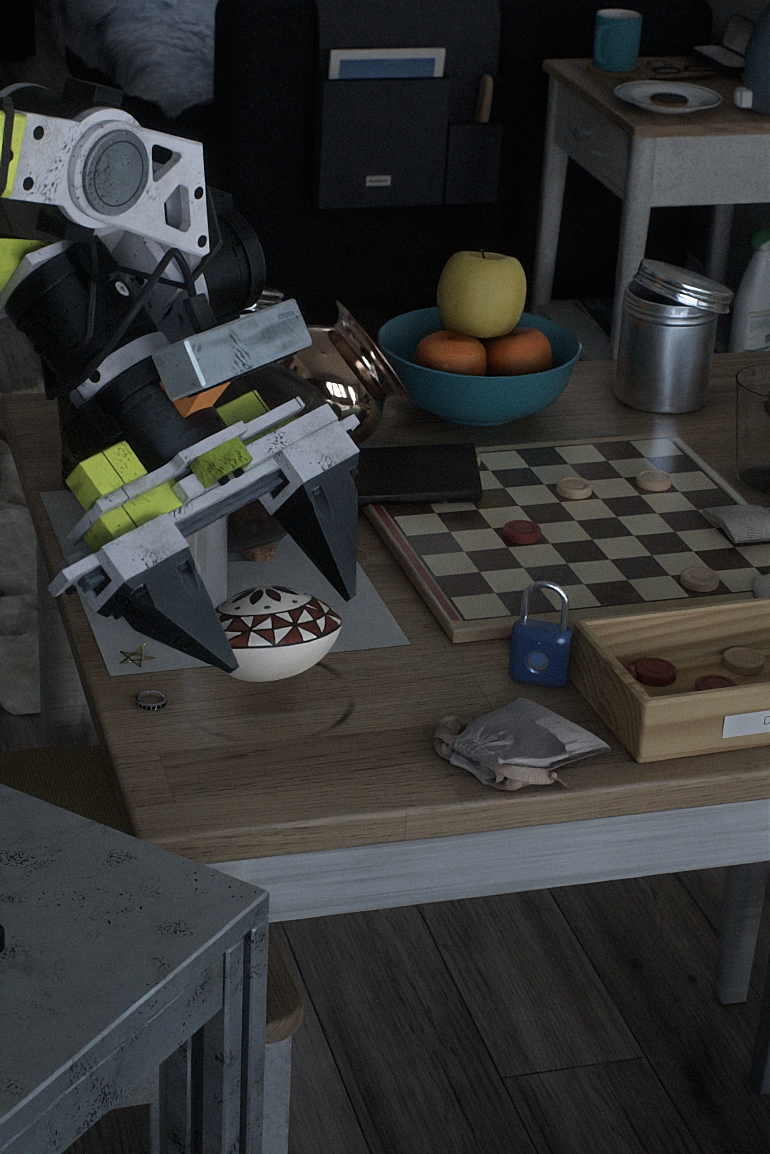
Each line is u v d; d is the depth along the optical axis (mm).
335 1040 2269
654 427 1871
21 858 1178
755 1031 2315
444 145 3937
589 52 3992
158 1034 1102
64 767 1789
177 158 1073
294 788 1330
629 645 1465
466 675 1466
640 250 3600
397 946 2419
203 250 1106
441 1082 2217
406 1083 2213
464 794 1333
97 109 1032
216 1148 1202
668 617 1465
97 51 4663
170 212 1104
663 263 1914
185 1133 1212
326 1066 2231
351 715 1412
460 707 1428
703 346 1880
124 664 1456
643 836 1413
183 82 4110
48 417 1828
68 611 1523
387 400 1897
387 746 1379
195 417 1082
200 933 1125
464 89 3950
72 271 1083
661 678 1445
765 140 3576
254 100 3866
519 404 1812
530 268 4157
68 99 1046
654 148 3524
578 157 3780
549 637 1437
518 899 2511
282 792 1325
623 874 1423
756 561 1620
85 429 1084
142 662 1459
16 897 1146
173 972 1096
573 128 3787
